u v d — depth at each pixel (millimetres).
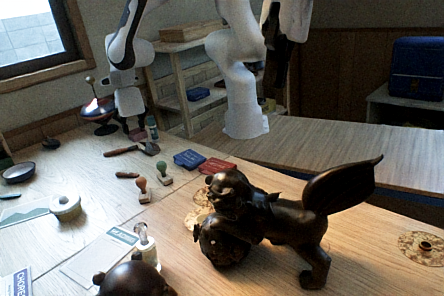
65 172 1053
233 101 1153
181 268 627
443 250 581
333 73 2421
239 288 569
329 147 1059
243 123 1177
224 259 572
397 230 641
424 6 1860
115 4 1415
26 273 663
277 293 550
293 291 550
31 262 698
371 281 547
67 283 632
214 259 588
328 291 541
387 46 2081
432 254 577
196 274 610
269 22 439
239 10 999
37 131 1309
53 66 1324
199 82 1874
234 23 1010
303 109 2749
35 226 812
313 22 2369
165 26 1623
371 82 2249
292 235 529
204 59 1863
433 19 1855
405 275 548
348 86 2380
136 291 477
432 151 956
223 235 568
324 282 540
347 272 569
